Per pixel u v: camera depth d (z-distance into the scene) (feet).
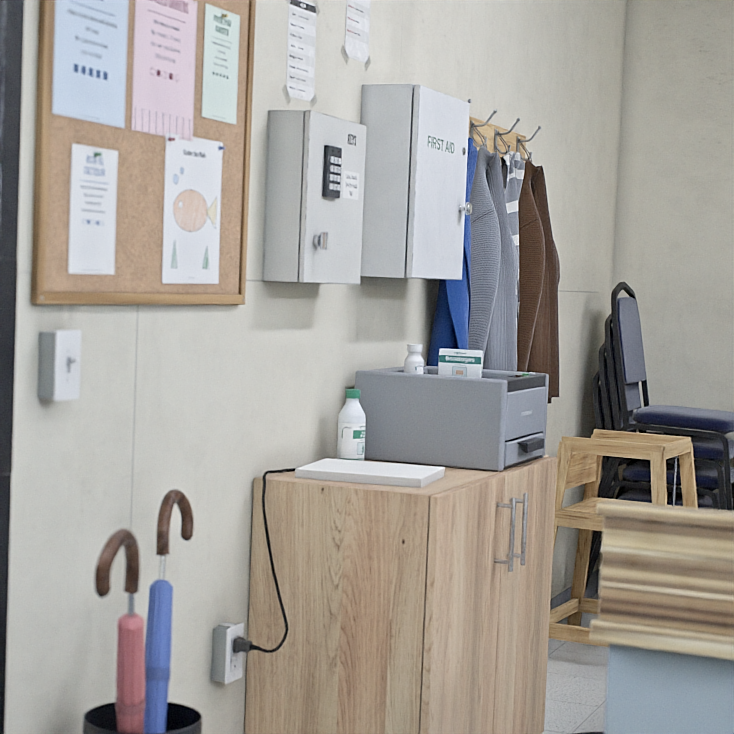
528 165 15.238
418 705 10.074
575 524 16.191
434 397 11.537
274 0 10.368
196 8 9.325
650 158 19.470
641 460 18.935
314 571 10.339
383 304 12.519
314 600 10.348
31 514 8.117
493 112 13.969
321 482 10.394
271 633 10.489
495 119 14.900
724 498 17.574
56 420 8.279
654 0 19.370
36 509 8.157
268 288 10.553
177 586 9.628
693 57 19.203
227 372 10.071
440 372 12.350
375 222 11.832
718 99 19.101
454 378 11.471
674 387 19.464
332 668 10.314
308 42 10.896
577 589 17.622
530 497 11.945
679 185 19.337
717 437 17.582
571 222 17.702
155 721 8.459
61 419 8.322
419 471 10.700
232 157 9.883
